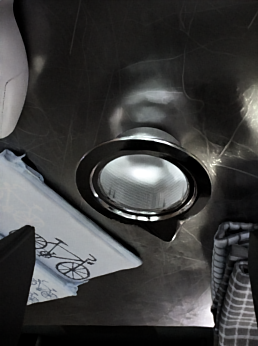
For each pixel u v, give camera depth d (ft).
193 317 1.639
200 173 0.789
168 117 0.867
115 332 9.579
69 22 0.725
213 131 0.884
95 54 0.769
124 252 1.251
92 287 1.524
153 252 1.290
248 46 0.725
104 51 0.762
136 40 0.738
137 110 0.861
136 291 1.512
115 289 1.517
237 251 1.012
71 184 1.072
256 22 0.691
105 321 1.763
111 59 0.773
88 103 0.860
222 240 1.075
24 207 1.102
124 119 0.883
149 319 1.698
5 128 0.812
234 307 1.080
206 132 0.888
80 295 1.588
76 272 1.386
